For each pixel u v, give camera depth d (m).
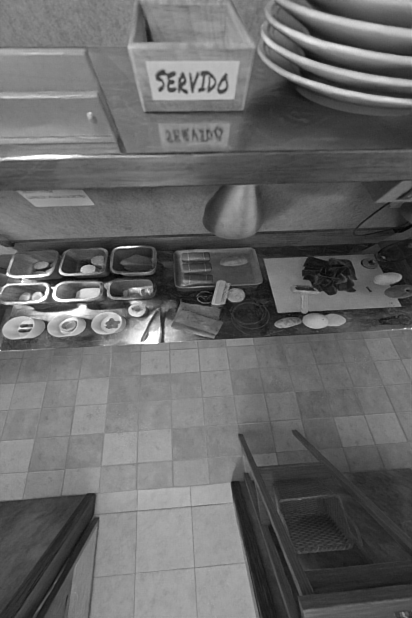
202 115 0.146
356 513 0.868
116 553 0.974
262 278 0.579
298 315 0.555
